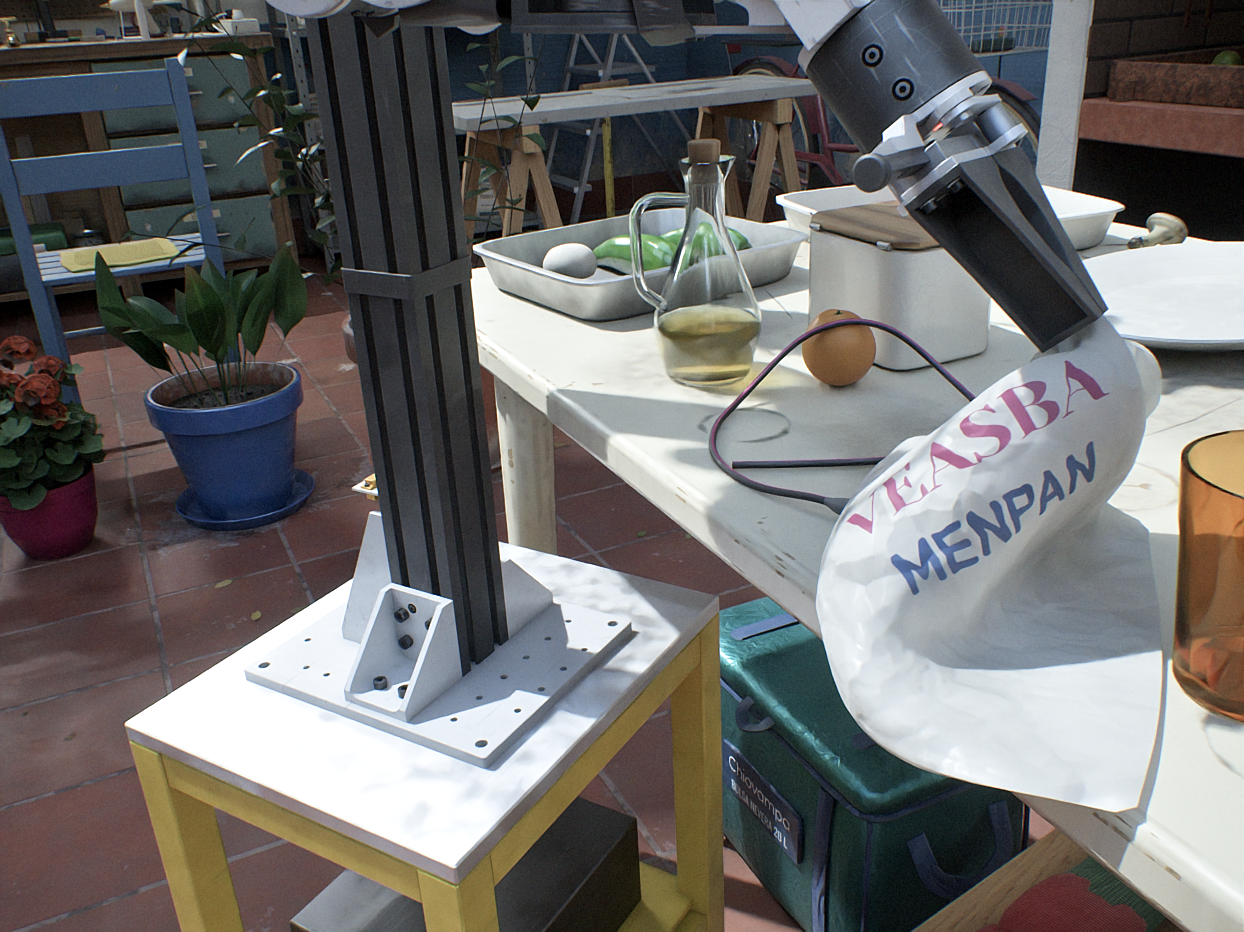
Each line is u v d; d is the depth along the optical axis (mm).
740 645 1238
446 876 690
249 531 2212
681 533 2110
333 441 2637
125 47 3492
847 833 1056
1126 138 2286
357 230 745
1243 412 686
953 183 419
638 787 1453
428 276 736
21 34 3905
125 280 3767
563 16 478
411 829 714
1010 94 2892
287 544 2154
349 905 955
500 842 726
